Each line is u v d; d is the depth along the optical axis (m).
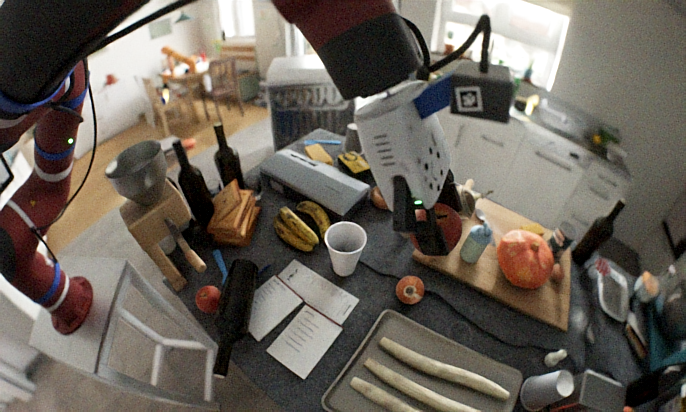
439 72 2.128
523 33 1.620
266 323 0.534
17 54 0.050
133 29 0.122
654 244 1.229
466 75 0.151
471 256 0.626
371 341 0.513
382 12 0.163
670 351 0.238
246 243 0.709
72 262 0.568
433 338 0.508
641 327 0.381
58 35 0.061
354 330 0.535
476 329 0.517
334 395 0.423
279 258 0.680
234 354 0.478
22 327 0.664
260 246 0.708
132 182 0.386
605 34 1.017
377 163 0.221
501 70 0.161
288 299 0.583
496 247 0.679
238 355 0.477
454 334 0.514
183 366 1.122
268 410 1.007
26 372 0.628
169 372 1.075
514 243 0.574
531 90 1.763
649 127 1.057
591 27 1.078
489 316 0.538
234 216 0.690
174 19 3.516
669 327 0.268
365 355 0.489
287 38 3.142
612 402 0.211
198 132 3.183
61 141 0.284
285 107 2.050
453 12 1.914
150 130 3.364
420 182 0.211
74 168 2.673
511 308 0.546
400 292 0.558
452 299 0.584
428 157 0.218
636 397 0.209
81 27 0.067
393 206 0.221
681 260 0.764
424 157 0.212
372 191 0.838
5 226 0.219
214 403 0.932
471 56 1.988
